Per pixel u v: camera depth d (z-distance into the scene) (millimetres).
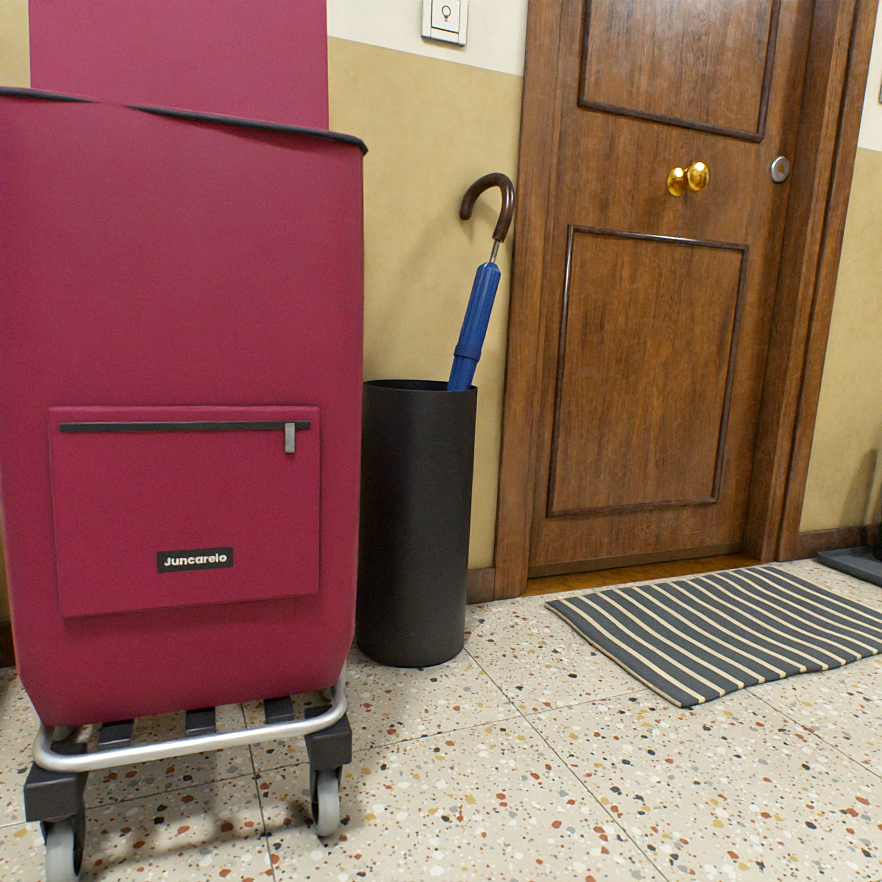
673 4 1395
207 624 660
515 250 1274
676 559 1694
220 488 630
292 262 623
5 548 612
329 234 632
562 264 1411
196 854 717
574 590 1486
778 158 1567
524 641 1236
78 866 680
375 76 1126
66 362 574
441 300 1248
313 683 725
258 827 759
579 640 1249
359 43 1106
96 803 785
